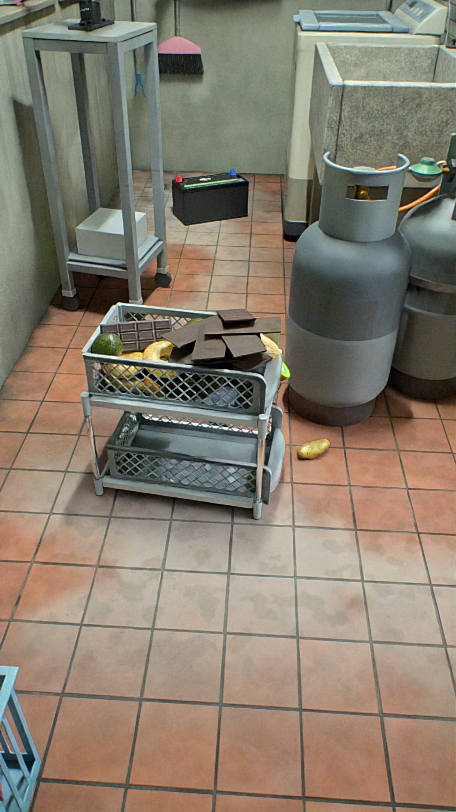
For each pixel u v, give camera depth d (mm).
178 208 3151
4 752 1114
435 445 1836
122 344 1446
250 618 1373
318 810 1078
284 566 1484
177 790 1101
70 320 2380
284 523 1591
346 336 1677
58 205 2176
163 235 2456
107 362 1414
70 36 1833
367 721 1199
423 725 1194
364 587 1442
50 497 1652
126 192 2074
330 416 1875
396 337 1784
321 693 1241
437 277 1750
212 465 1556
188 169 3807
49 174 2110
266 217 3233
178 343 1435
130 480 1635
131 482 1630
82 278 2659
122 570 1470
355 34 2447
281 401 1995
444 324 1824
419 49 2321
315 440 1847
